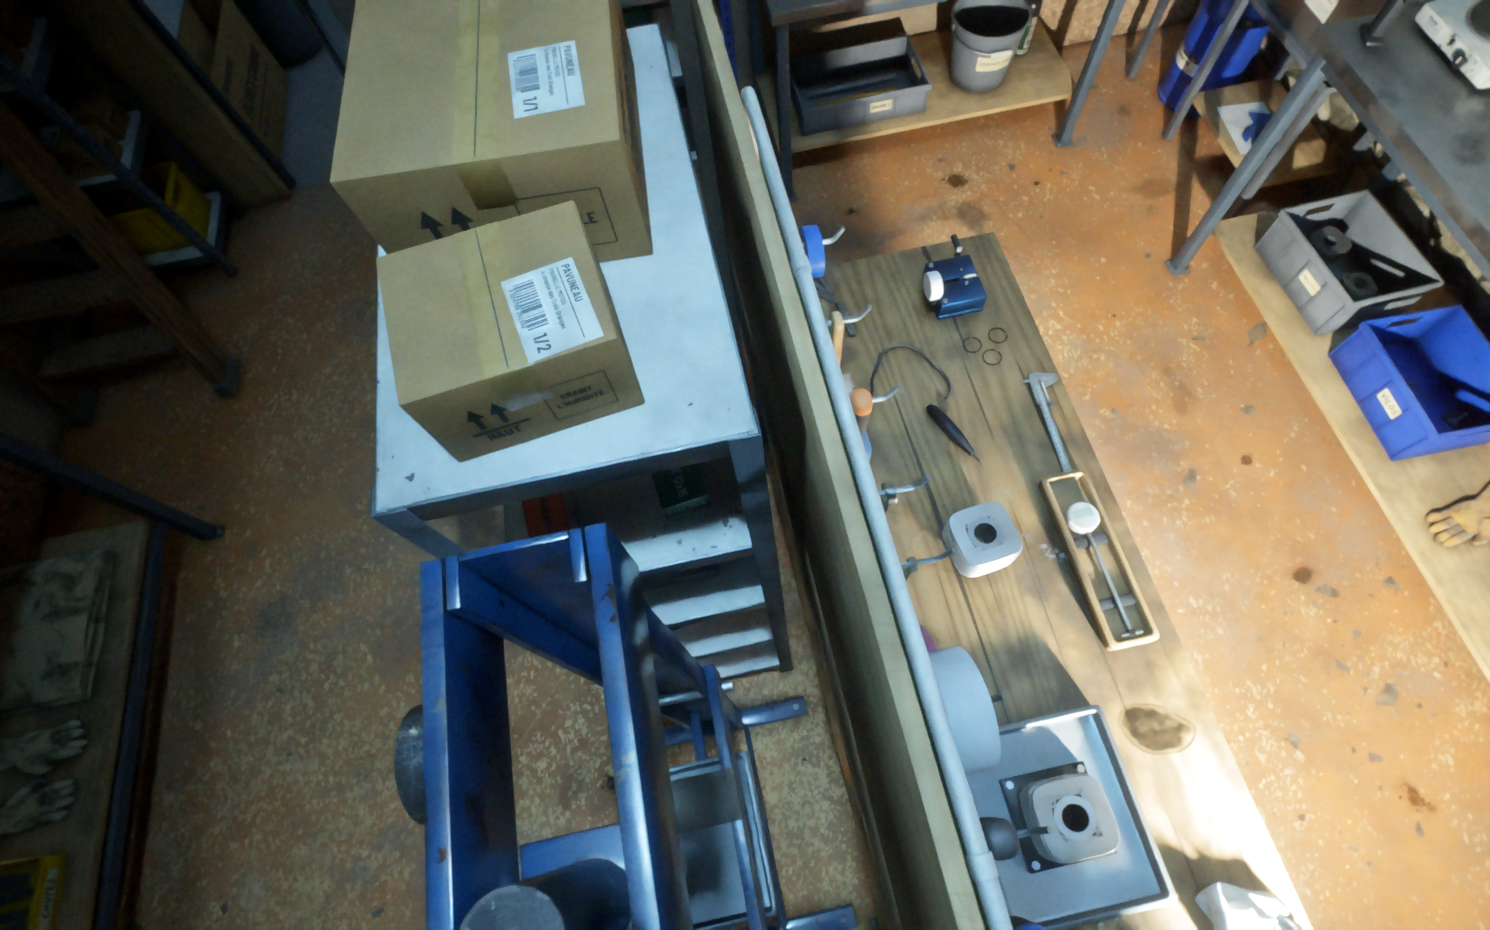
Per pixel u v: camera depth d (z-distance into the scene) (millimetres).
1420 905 1823
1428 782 1933
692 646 1689
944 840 504
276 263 2906
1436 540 1982
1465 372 2114
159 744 2159
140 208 2854
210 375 2559
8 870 1827
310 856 2012
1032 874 1107
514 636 704
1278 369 2460
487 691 644
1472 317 2291
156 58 2459
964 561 1252
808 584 1252
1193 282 2623
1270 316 2314
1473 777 1931
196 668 2248
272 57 3265
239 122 2771
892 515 1368
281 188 3000
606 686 560
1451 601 1925
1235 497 2285
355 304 2798
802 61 2774
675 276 807
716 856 1391
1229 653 2095
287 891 1979
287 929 1942
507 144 680
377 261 683
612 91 701
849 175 2926
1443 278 2353
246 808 2072
